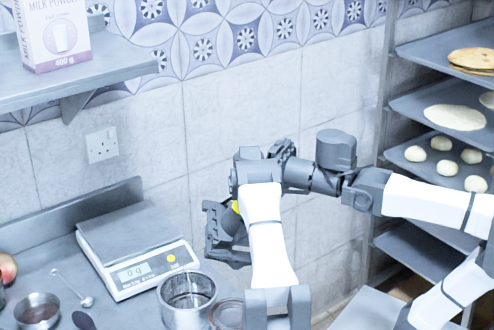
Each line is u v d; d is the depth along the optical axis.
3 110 1.168
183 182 1.888
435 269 2.251
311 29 1.964
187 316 1.317
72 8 1.256
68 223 1.651
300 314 0.841
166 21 1.634
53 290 1.469
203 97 1.808
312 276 2.502
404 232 2.447
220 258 1.097
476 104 2.121
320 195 2.326
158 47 1.650
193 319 1.323
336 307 2.662
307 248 2.407
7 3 1.372
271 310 2.422
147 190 1.816
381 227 2.674
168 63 1.689
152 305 1.421
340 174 1.098
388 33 1.990
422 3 2.250
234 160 1.099
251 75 1.887
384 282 2.796
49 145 1.568
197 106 1.807
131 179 1.729
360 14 2.074
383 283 2.791
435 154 2.211
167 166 1.826
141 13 1.580
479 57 1.885
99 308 1.415
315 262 2.476
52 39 1.251
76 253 1.590
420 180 2.407
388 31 1.988
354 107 2.246
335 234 2.485
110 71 1.272
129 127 1.693
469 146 2.259
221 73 1.813
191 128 1.825
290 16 1.890
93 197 1.667
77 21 1.274
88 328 1.353
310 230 2.374
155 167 1.801
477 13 2.443
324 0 1.950
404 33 2.255
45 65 1.262
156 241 1.517
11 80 1.234
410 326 1.178
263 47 1.872
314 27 1.969
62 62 1.284
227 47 1.790
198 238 2.022
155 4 1.595
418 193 1.060
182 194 1.905
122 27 1.564
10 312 1.407
